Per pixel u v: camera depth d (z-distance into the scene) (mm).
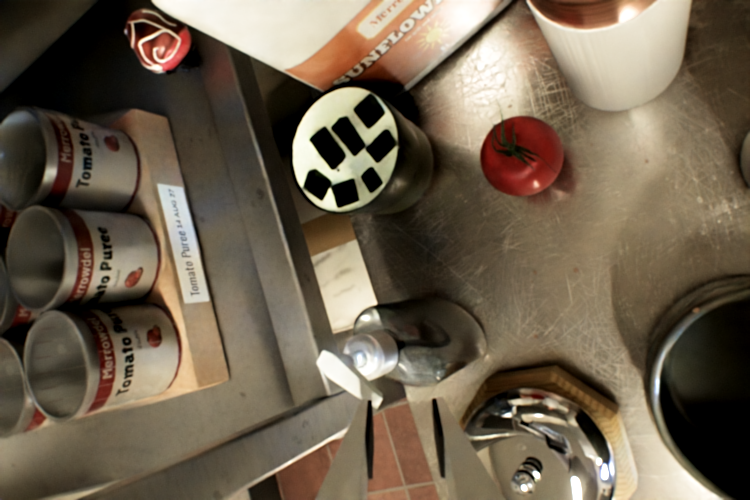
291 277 401
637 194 358
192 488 261
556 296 383
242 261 425
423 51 393
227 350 433
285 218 415
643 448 356
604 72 290
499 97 404
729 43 334
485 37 409
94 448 517
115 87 501
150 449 477
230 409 431
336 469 193
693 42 343
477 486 178
